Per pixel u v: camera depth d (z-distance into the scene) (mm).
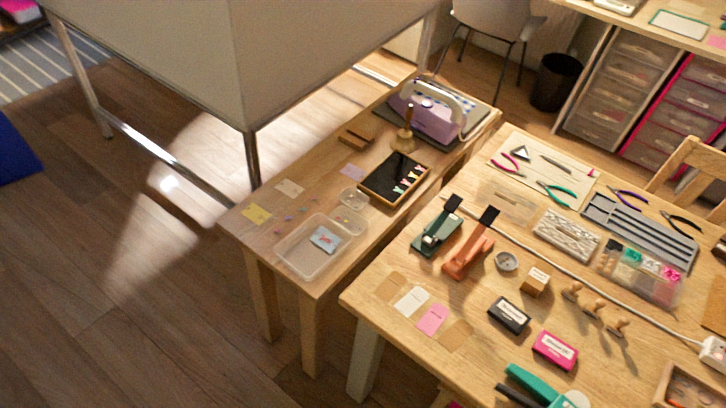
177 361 1755
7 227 2095
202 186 2028
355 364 1462
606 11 2160
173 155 2440
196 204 2241
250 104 1401
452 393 1292
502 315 1101
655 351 1082
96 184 2285
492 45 3218
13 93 2677
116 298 1904
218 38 1250
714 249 1261
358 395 1638
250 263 1399
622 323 1065
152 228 2137
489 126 1583
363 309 1110
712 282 1215
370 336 1251
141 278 1970
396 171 1385
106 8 1546
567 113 2723
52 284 1928
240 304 1920
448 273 1176
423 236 1211
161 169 2373
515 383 1016
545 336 1073
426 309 1119
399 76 3001
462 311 1121
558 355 1045
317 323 1372
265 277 1449
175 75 1529
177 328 1838
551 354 1046
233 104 1411
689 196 1462
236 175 2375
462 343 1069
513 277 1190
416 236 1256
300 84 1554
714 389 1013
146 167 2375
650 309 1153
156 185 2302
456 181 1395
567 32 2778
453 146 1479
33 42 3008
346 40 1636
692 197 1458
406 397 1719
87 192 2249
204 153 2462
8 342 1764
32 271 1961
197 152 2463
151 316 1864
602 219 1327
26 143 2273
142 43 1537
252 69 1326
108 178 2314
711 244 1296
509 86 3003
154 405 1650
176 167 2091
